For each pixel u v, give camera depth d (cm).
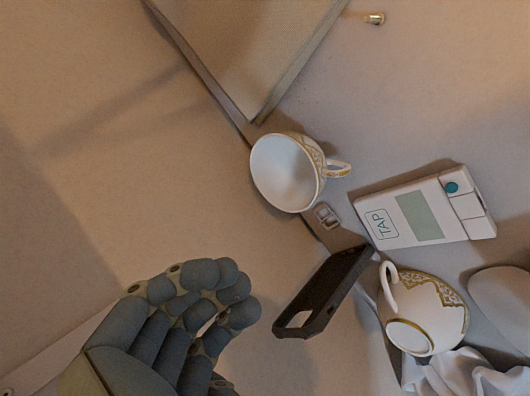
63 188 27.3
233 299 13.2
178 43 40.4
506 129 20.5
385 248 30.7
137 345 9.8
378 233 30.4
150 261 28.6
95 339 8.2
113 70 36.1
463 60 20.4
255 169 33.7
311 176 34.0
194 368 12.0
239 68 31.9
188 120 39.1
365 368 37.1
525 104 19.2
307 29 26.0
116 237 27.9
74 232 26.2
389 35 22.7
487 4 18.3
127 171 31.4
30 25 32.7
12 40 30.8
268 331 32.1
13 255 23.2
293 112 32.5
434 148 24.3
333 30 25.4
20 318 21.8
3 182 24.9
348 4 23.7
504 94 19.7
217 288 12.5
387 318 30.3
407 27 21.7
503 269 24.4
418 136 24.7
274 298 34.4
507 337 25.8
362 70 25.3
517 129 20.1
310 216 38.5
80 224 26.7
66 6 36.4
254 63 30.3
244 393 28.0
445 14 19.9
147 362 9.6
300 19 26.0
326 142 31.3
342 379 34.6
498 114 20.4
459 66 20.7
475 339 30.1
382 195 28.0
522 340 24.8
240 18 29.1
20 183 25.6
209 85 40.1
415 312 28.1
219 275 11.5
